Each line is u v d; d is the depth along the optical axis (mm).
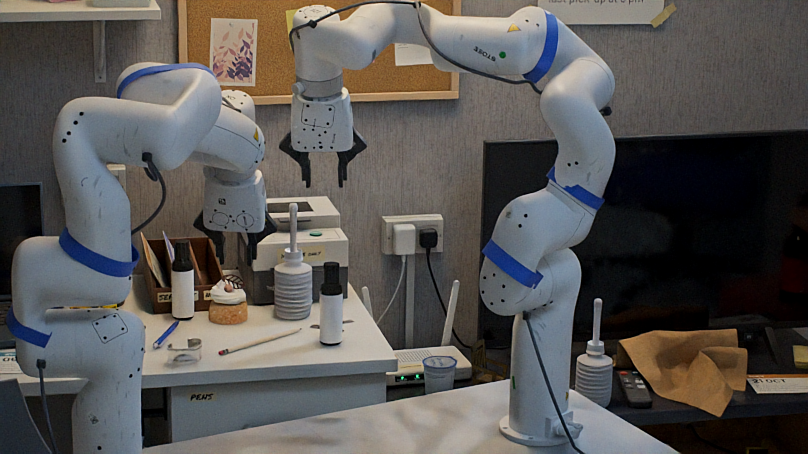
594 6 3357
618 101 3433
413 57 3292
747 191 3357
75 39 3146
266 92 3248
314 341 2912
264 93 3247
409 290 3431
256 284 3078
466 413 2750
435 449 2606
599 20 3368
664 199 3320
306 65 2608
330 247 3091
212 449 2590
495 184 3229
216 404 2817
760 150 3338
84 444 2271
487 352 3449
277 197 3323
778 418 3659
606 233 3311
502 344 3327
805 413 3531
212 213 2680
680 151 3299
